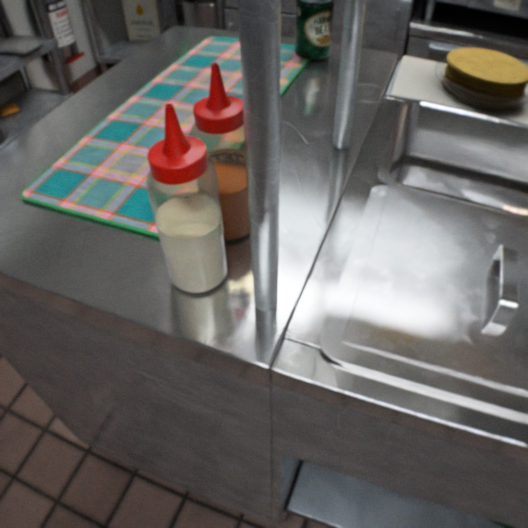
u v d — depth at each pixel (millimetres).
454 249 476
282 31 1970
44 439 1234
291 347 411
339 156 614
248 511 926
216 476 783
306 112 698
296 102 721
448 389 369
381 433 413
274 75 265
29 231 524
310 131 659
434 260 466
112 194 559
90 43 2538
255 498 804
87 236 515
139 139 646
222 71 799
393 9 1718
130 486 1148
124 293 457
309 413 437
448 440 378
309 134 653
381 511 888
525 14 1560
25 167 618
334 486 930
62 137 669
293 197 555
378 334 405
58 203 551
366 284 446
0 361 1413
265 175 318
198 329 426
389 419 383
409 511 885
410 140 760
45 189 572
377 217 518
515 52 1622
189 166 348
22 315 560
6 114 1933
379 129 663
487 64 719
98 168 599
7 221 538
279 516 870
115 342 494
